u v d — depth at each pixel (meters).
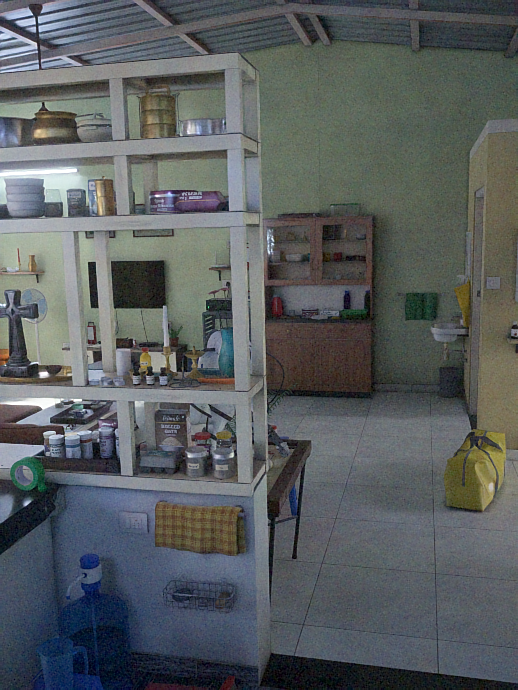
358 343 7.184
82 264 8.220
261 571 2.751
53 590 2.864
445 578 3.541
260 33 6.811
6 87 2.508
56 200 8.154
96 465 2.714
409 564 3.698
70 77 2.443
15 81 2.494
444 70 6.916
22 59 6.466
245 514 2.627
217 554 2.685
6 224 2.604
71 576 2.864
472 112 6.923
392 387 7.595
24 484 2.681
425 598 3.356
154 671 2.839
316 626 3.144
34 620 2.726
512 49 6.442
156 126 2.459
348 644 3.002
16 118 2.611
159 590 2.776
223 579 2.694
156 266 7.932
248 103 2.569
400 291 7.401
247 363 2.479
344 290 7.524
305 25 6.700
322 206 7.437
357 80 7.126
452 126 6.990
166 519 2.644
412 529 4.124
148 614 2.808
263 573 2.787
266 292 7.518
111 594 2.833
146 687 2.701
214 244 7.794
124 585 2.810
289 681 2.766
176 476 2.649
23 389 2.713
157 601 2.787
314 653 2.944
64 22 5.870
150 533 2.739
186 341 8.081
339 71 7.152
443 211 7.154
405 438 5.901
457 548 3.867
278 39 7.024
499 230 5.030
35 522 2.594
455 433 6.006
